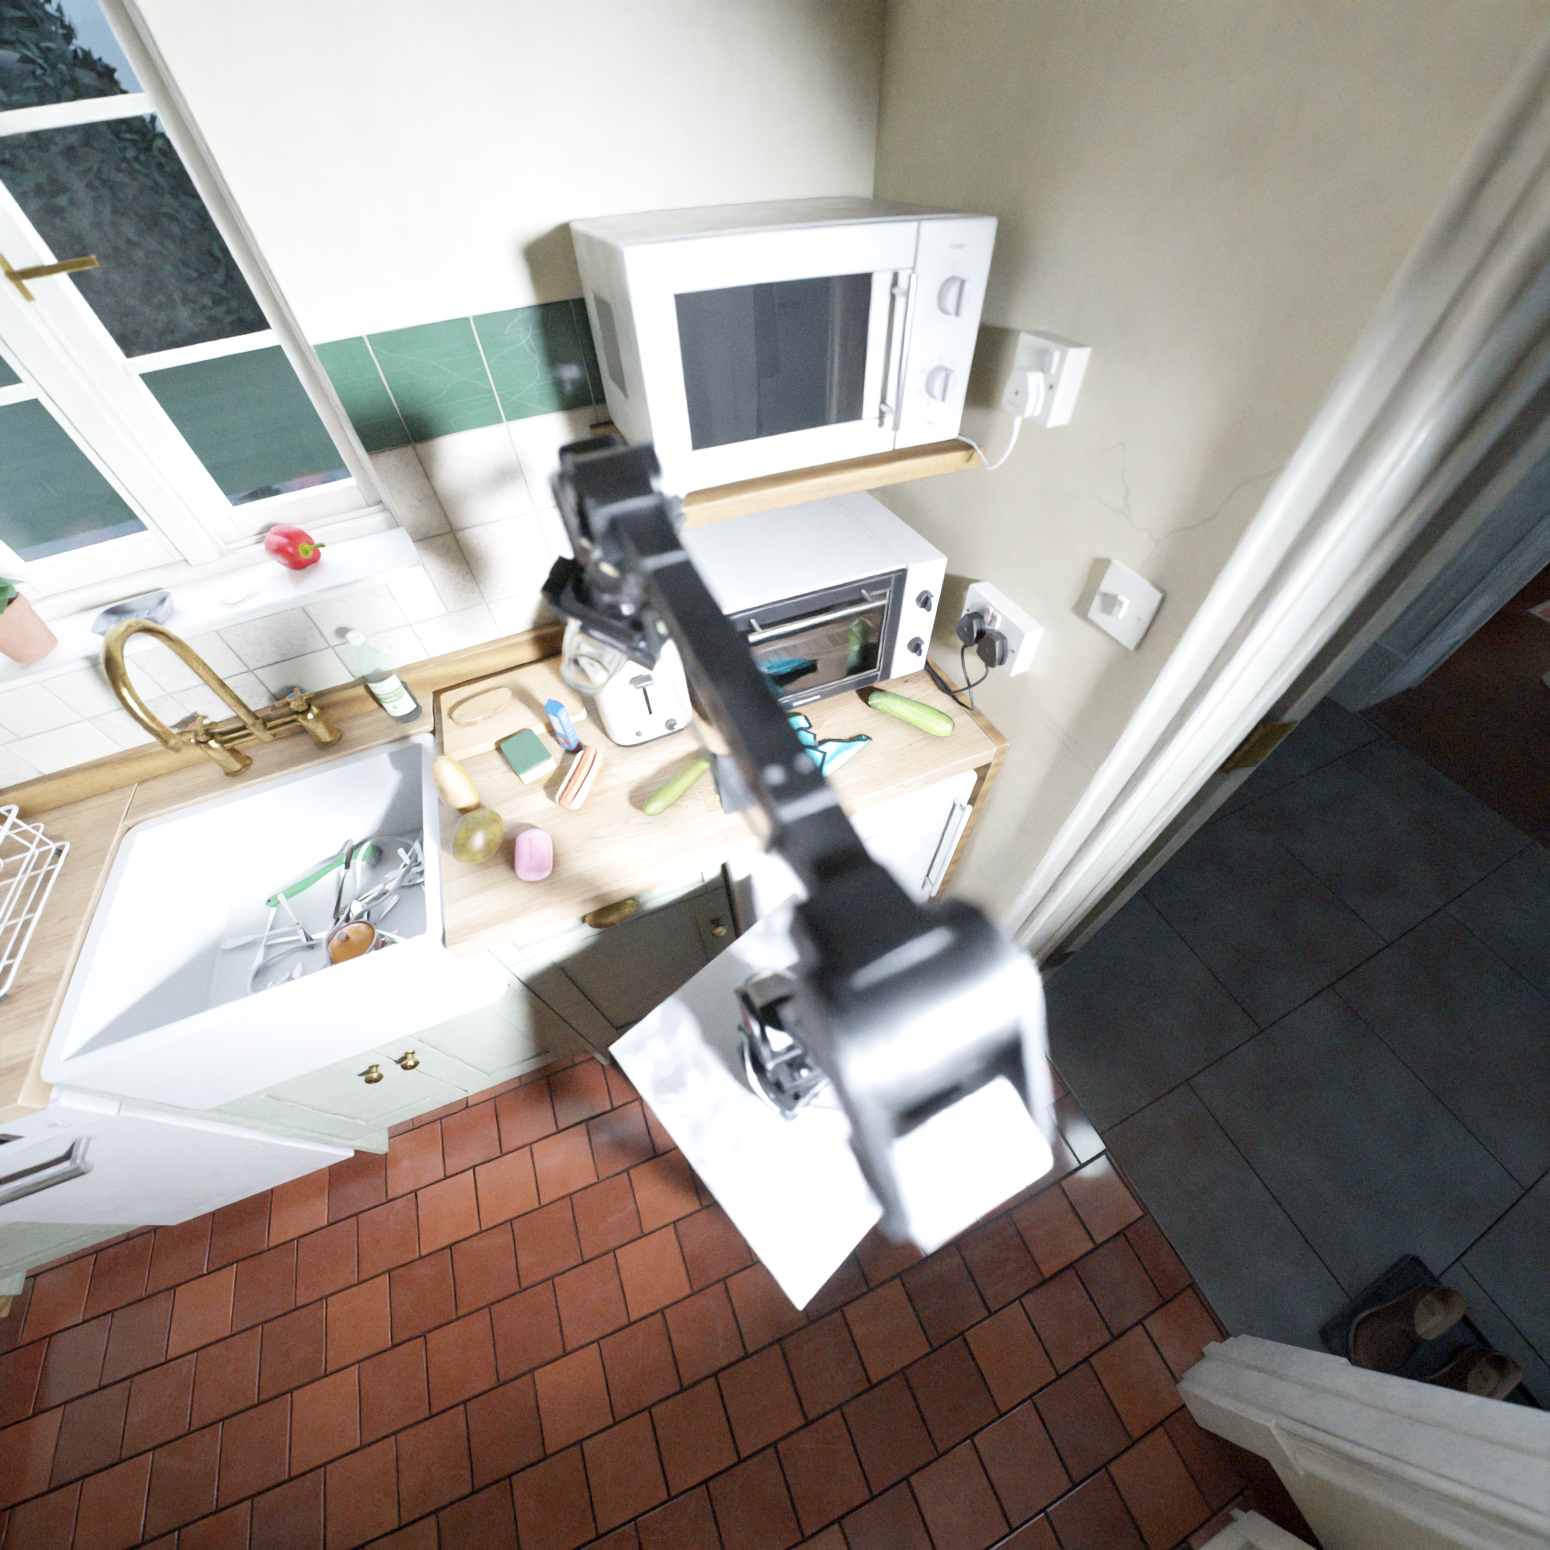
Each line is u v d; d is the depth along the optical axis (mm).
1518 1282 1135
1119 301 573
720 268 562
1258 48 395
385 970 813
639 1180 1367
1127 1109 1420
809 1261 575
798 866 261
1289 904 1755
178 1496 1007
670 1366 1143
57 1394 1097
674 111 702
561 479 414
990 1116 242
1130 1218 1273
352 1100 1158
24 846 942
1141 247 532
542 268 772
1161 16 441
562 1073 1530
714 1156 640
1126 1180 1322
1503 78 298
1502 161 306
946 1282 1219
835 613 868
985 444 830
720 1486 1025
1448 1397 700
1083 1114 1419
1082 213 572
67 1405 1087
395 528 1077
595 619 546
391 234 685
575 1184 1363
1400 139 348
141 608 928
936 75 667
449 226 702
